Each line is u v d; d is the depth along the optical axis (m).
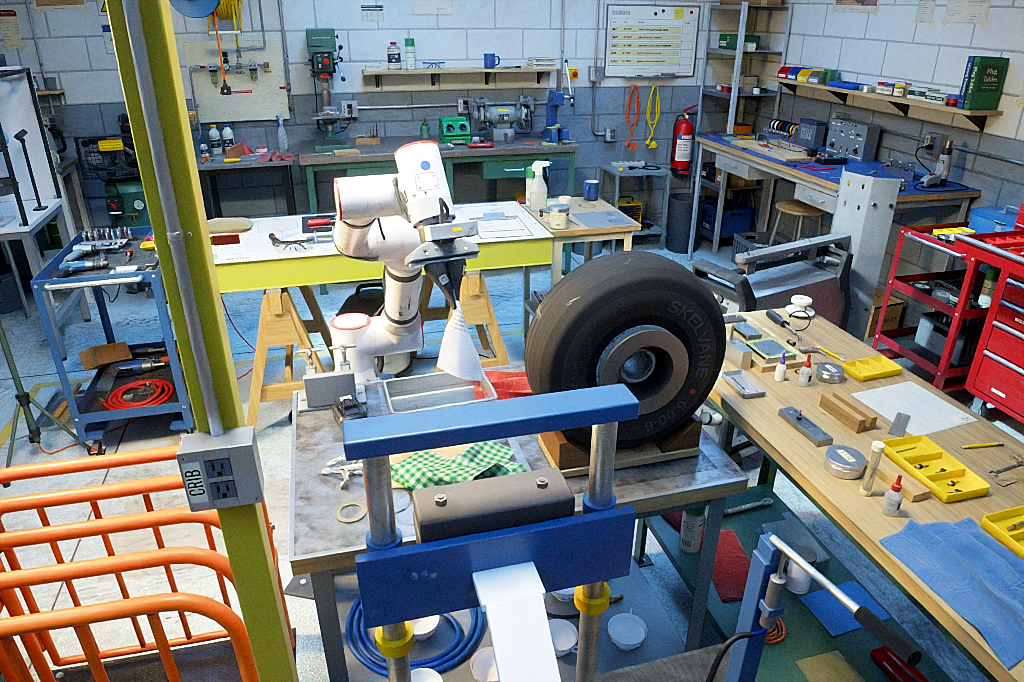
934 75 3.695
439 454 1.560
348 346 1.748
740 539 2.158
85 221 4.497
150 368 3.132
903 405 1.616
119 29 0.773
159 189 0.840
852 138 4.149
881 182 2.661
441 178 1.212
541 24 4.811
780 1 4.743
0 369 3.587
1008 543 1.173
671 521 2.222
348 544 1.300
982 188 3.500
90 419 2.768
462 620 1.890
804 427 1.501
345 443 0.902
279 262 2.685
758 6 4.911
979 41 3.401
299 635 2.076
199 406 0.992
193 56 4.290
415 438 0.925
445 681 1.713
